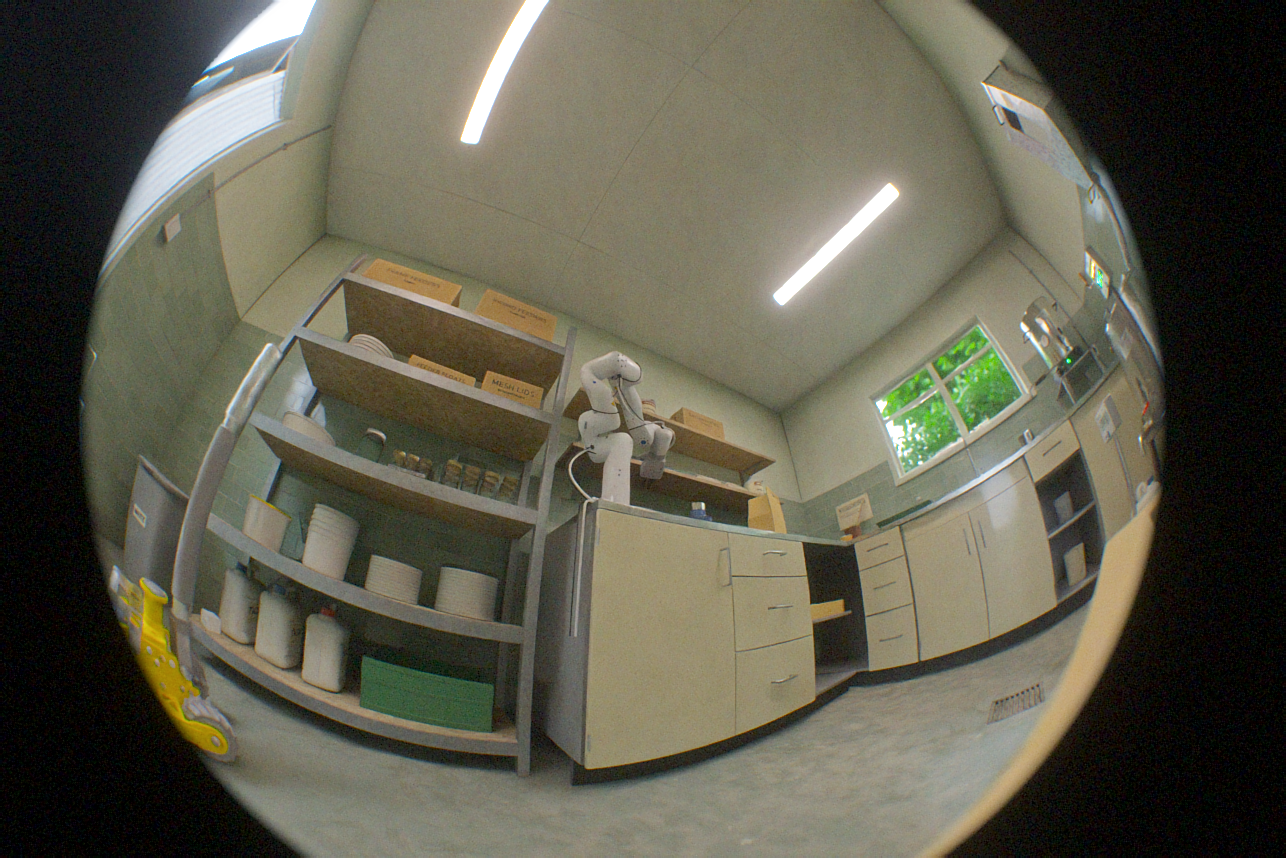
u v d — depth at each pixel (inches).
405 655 32.51
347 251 61.93
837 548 62.88
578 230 69.86
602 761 21.64
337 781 7.24
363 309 48.28
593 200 63.69
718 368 106.21
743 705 31.59
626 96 44.11
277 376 40.84
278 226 38.53
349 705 17.82
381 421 50.70
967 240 51.84
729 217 65.26
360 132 40.36
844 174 50.87
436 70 33.81
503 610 45.00
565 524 46.48
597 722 24.26
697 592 38.27
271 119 32.31
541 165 56.36
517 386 54.37
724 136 49.71
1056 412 29.95
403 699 22.42
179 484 18.93
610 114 47.43
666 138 51.42
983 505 35.62
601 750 22.42
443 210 62.63
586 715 24.71
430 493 34.93
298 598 28.72
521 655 30.71
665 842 10.37
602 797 18.55
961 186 40.17
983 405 77.65
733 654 35.47
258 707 8.78
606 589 33.17
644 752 23.77
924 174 42.98
